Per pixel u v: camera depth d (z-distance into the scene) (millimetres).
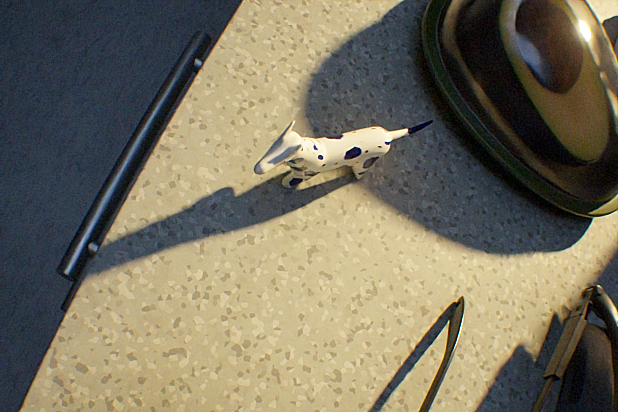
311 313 247
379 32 301
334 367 243
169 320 227
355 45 294
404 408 248
